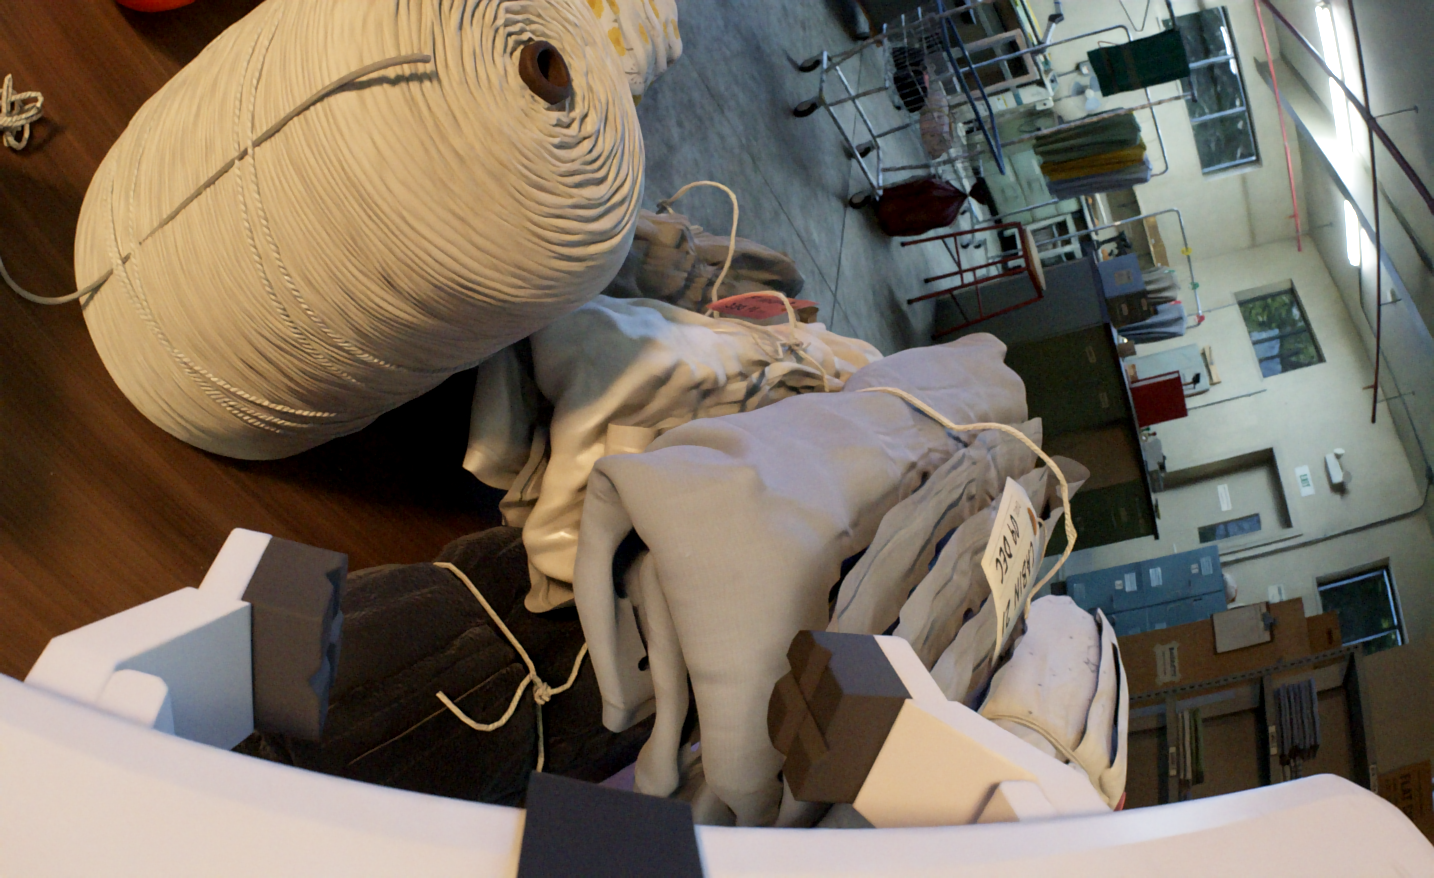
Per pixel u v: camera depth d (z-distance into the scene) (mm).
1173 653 3593
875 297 3640
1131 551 6481
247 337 226
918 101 3212
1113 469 4796
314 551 92
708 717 232
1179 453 6627
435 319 225
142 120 229
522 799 400
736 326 445
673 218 497
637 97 403
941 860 59
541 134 225
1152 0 6003
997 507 349
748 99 2922
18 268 230
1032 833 64
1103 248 8052
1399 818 70
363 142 186
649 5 395
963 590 303
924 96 3195
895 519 274
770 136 3016
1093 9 6242
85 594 237
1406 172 3138
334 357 234
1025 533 312
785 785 234
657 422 325
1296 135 6459
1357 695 2613
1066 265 4276
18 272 230
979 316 4377
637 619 277
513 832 52
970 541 317
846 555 264
